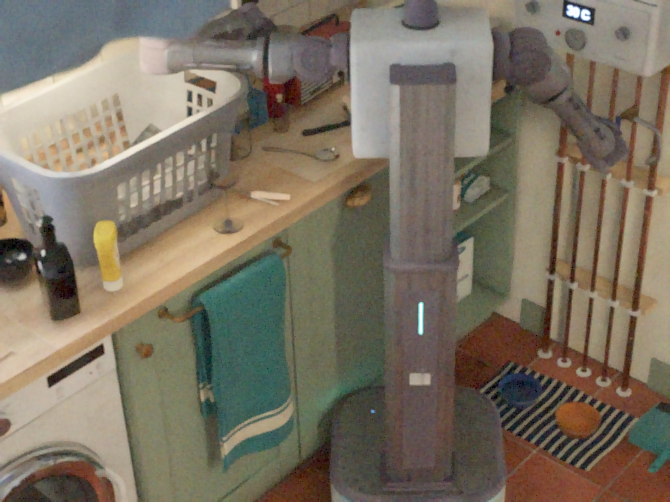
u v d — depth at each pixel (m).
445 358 2.757
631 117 3.112
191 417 2.881
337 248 3.082
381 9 2.605
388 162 3.065
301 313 3.052
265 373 2.865
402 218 2.569
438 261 2.627
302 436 3.260
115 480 2.679
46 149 2.815
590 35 2.913
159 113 3.009
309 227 2.948
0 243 2.661
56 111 2.813
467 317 3.779
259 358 2.835
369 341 3.358
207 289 2.744
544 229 3.686
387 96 2.528
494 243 3.797
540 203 3.651
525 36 2.567
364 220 3.128
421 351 2.744
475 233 3.835
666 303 3.489
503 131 3.569
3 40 1.071
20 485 2.500
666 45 2.867
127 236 2.672
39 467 2.529
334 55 2.561
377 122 2.562
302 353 3.119
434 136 2.458
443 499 2.950
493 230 3.775
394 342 2.736
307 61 2.566
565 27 2.952
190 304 2.718
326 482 3.371
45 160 2.820
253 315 2.768
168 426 2.828
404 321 2.698
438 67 2.445
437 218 2.566
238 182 2.948
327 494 3.334
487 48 2.462
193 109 2.949
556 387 3.668
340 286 3.154
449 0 3.547
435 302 2.667
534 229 3.714
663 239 3.397
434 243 2.602
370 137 2.583
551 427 3.524
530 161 3.605
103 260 2.532
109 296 2.575
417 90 2.402
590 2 2.872
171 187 2.752
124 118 2.969
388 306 2.697
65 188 2.503
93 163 3.045
